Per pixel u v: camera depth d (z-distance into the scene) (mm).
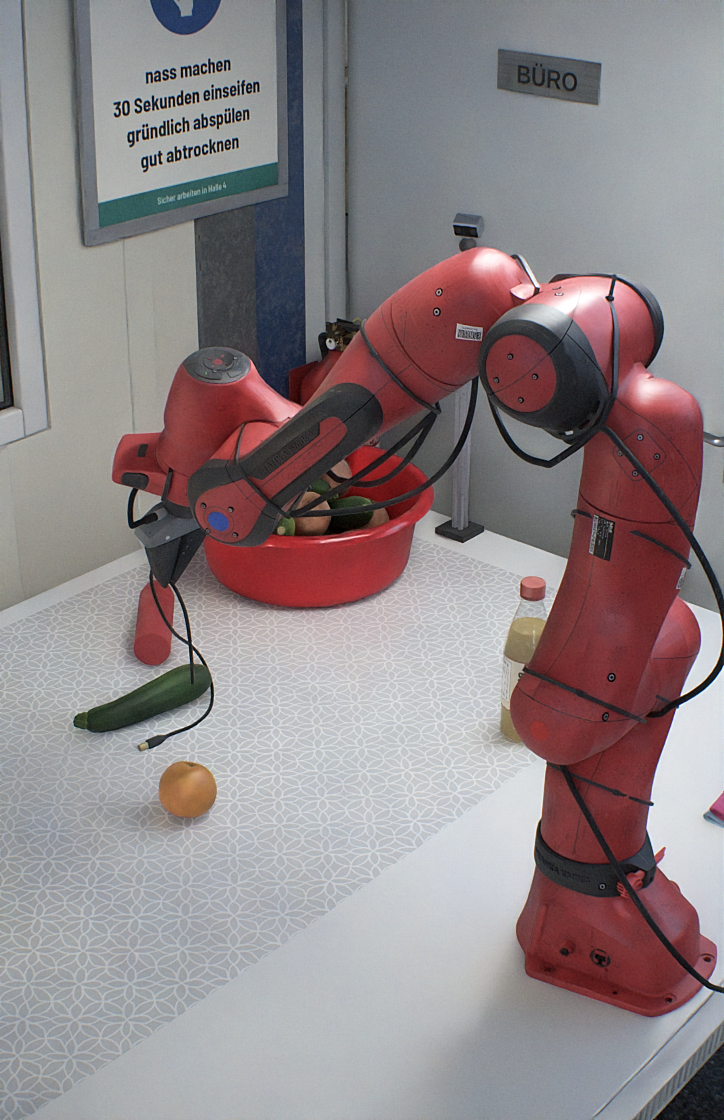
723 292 2223
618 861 1463
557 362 1210
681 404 1257
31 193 2241
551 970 1507
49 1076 1372
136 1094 1356
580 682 1319
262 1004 1475
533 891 1532
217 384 1508
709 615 2217
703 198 2192
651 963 1449
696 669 2074
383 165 2687
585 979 1490
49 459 2433
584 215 2378
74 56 2205
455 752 1892
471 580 2321
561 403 1227
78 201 2308
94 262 2375
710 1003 1467
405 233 2702
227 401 1522
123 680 2051
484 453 2733
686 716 1963
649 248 2302
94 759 1875
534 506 2680
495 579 2324
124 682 2047
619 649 1324
